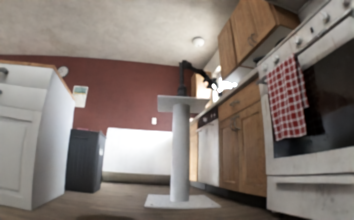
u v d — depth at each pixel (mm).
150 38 3332
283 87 793
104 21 2869
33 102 847
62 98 1162
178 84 4144
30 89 860
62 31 3024
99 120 3578
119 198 1425
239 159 1309
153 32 3169
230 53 2248
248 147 1217
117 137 2865
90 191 1471
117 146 2745
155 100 3929
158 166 2621
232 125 1497
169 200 1438
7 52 3464
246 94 1313
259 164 1069
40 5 2332
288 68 759
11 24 2613
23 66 880
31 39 3133
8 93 812
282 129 768
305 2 1344
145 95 3922
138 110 3795
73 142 1564
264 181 986
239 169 1288
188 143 1568
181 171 1465
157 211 1100
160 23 2947
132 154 2692
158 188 2271
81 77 3773
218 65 3475
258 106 1153
